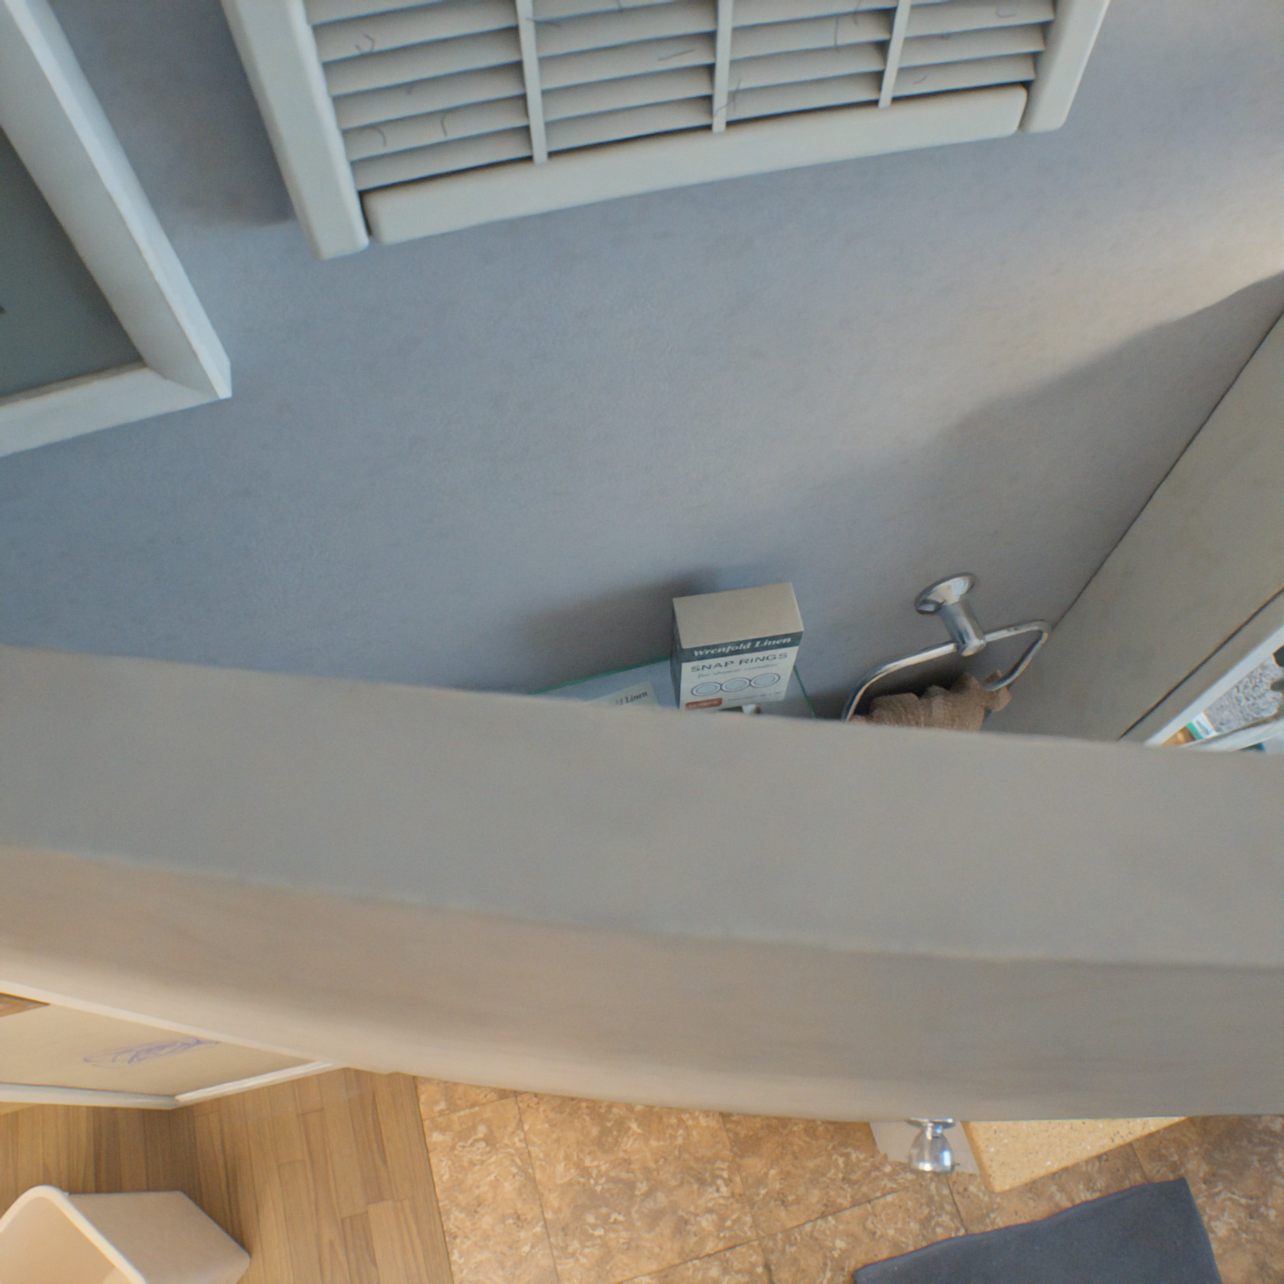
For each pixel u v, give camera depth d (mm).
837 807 137
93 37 232
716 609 557
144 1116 1880
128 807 138
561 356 388
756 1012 200
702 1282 1730
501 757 141
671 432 450
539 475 450
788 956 134
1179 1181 1784
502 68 259
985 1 278
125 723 144
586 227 335
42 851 135
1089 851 133
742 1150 1852
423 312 348
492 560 500
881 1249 1752
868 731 143
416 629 537
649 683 638
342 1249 1761
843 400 465
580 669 637
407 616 523
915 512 582
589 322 376
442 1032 379
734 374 427
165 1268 1442
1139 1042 210
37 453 347
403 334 354
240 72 252
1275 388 519
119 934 217
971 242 393
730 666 576
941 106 302
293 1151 1852
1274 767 138
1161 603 673
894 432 501
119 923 196
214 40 242
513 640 579
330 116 251
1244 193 408
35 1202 1398
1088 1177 1803
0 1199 1796
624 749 142
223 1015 530
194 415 356
